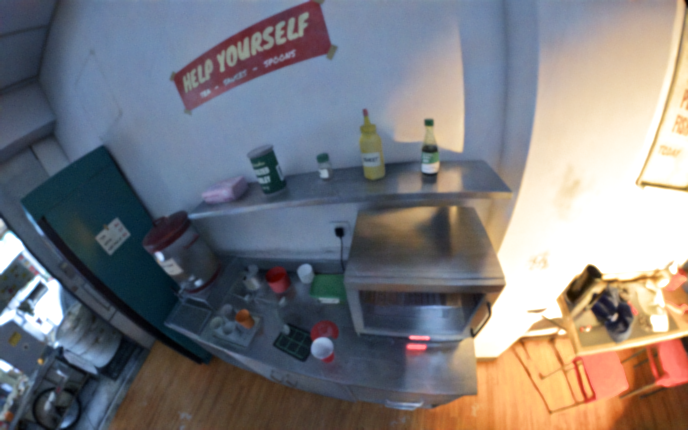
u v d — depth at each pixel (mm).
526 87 266
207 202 799
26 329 1113
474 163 506
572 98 196
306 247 1053
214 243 1289
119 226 1069
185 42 483
